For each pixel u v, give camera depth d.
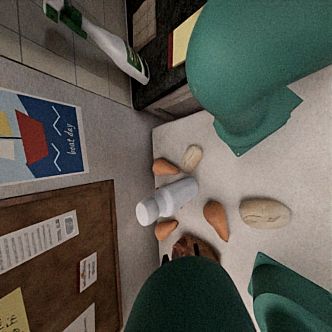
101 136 0.398
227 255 0.331
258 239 0.281
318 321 0.177
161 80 0.385
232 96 0.082
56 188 0.300
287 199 0.245
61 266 0.297
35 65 0.273
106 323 0.381
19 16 0.256
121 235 0.446
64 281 0.300
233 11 0.057
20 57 0.255
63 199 0.305
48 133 0.291
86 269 0.340
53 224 0.287
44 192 0.274
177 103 0.517
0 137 0.234
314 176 0.219
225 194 0.326
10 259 0.234
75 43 0.340
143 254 0.533
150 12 0.396
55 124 0.302
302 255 0.234
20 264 0.244
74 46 0.338
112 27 0.439
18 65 0.257
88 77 0.365
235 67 0.067
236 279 0.318
